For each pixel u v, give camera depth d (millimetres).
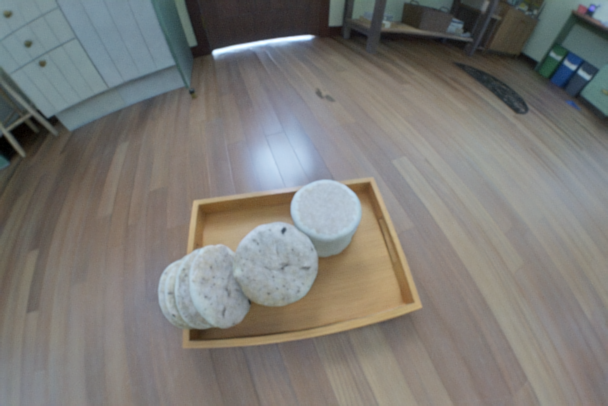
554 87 1529
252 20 1196
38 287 362
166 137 724
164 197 563
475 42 1406
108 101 828
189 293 271
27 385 212
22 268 382
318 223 380
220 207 516
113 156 671
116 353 317
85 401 239
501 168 662
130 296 395
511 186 610
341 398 307
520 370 293
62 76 575
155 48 720
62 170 634
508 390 274
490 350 333
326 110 812
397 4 1377
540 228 508
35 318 313
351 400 304
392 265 454
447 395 292
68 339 308
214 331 366
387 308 400
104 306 372
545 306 368
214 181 598
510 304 387
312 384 323
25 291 346
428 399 293
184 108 841
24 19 332
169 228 506
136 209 536
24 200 537
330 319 390
